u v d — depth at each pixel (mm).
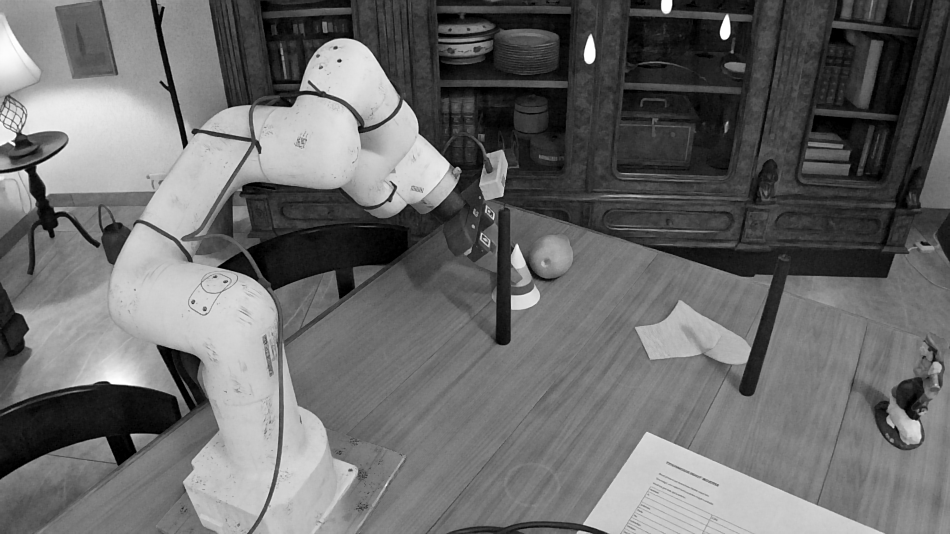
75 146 2777
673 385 861
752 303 998
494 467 762
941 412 791
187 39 2480
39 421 854
